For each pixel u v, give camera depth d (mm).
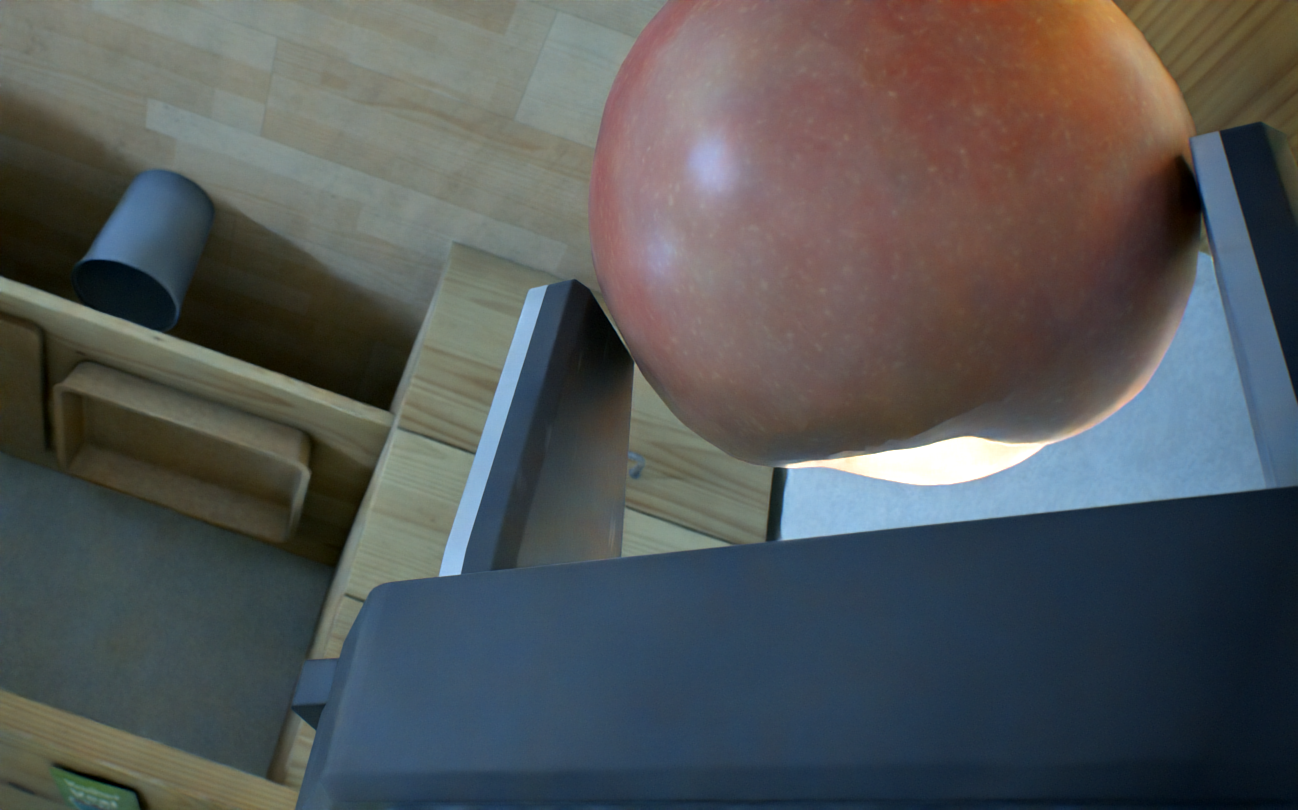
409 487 1615
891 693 105
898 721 103
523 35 1602
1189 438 947
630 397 193
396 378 2259
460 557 155
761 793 107
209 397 1842
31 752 1361
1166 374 1000
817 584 115
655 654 119
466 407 1697
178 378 1824
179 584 2121
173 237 1918
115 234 1896
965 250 140
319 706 153
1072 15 150
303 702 154
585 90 1644
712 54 156
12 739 1341
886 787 102
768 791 107
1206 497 102
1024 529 108
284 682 2067
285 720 1962
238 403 1834
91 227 2151
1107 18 152
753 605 117
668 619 121
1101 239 142
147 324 1988
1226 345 942
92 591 2085
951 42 145
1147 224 145
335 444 1851
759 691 111
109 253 1869
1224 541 99
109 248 1877
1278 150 141
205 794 1328
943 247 140
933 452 176
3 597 2051
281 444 1817
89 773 1365
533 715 121
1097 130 143
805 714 108
